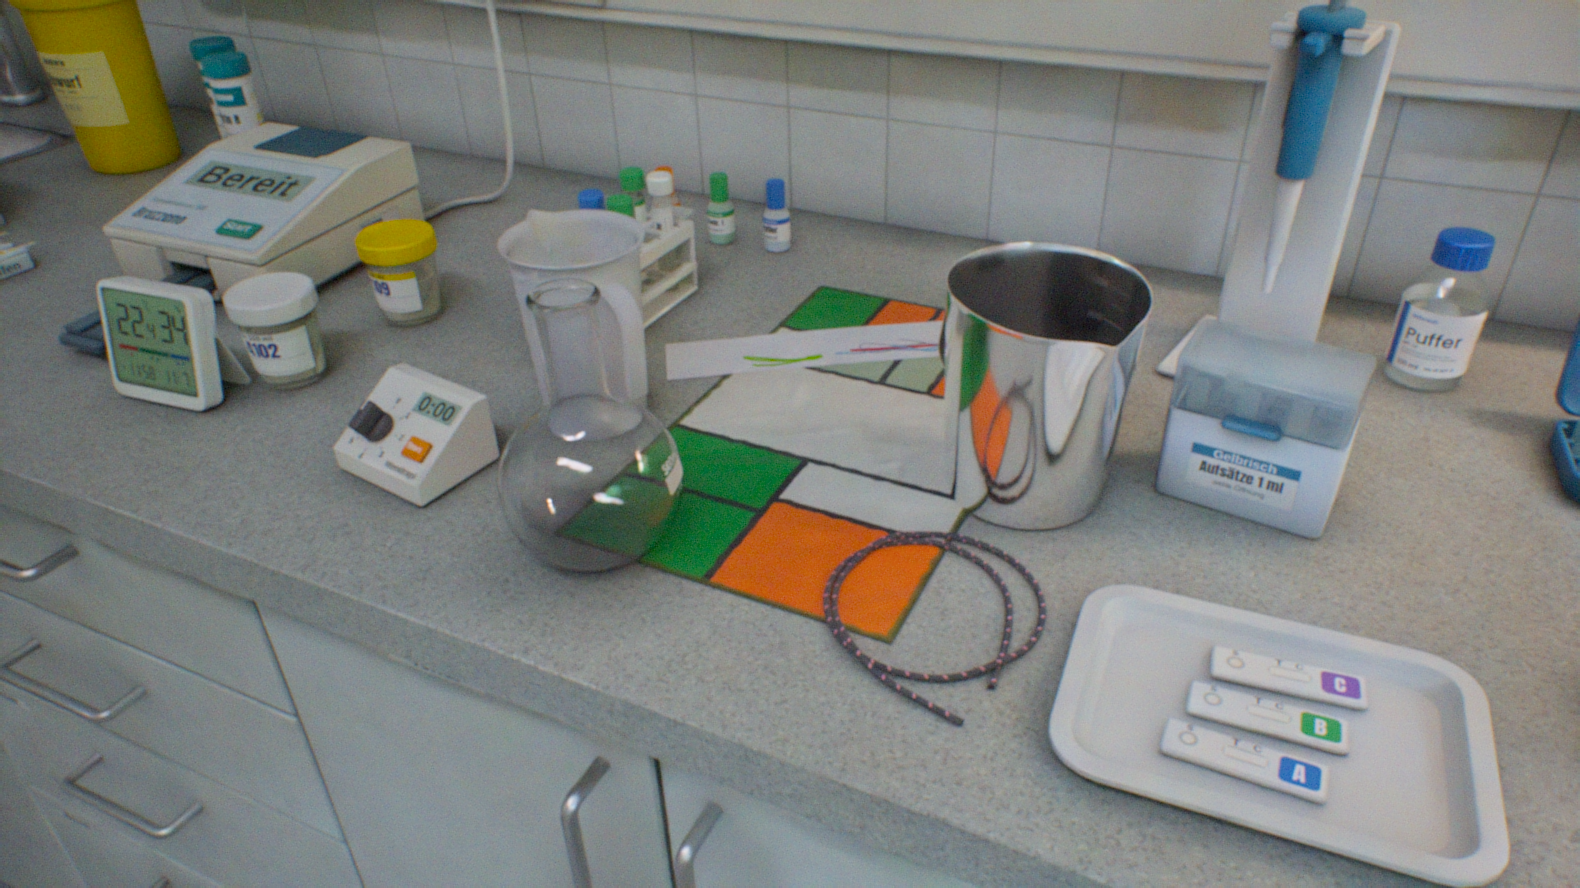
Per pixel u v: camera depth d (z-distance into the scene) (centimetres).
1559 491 67.9
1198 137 88.7
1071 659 55.4
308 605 65.4
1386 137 82.9
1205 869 46.8
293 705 78.7
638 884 69.0
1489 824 47.0
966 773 51.1
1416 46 74.5
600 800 65.9
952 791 50.3
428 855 80.9
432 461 68.8
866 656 57.0
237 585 68.1
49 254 103.9
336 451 72.1
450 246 103.5
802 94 102.3
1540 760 51.1
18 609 92.0
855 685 55.9
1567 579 61.3
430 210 109.4
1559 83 72.1
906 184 102.2
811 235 103.6
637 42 107.4
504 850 75.0
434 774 73.9
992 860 49.0
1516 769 50.8
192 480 72.6
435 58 119.8
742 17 95.1
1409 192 84.1
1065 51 84.6
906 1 88.1
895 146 100.8
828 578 62.2
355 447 71.5
